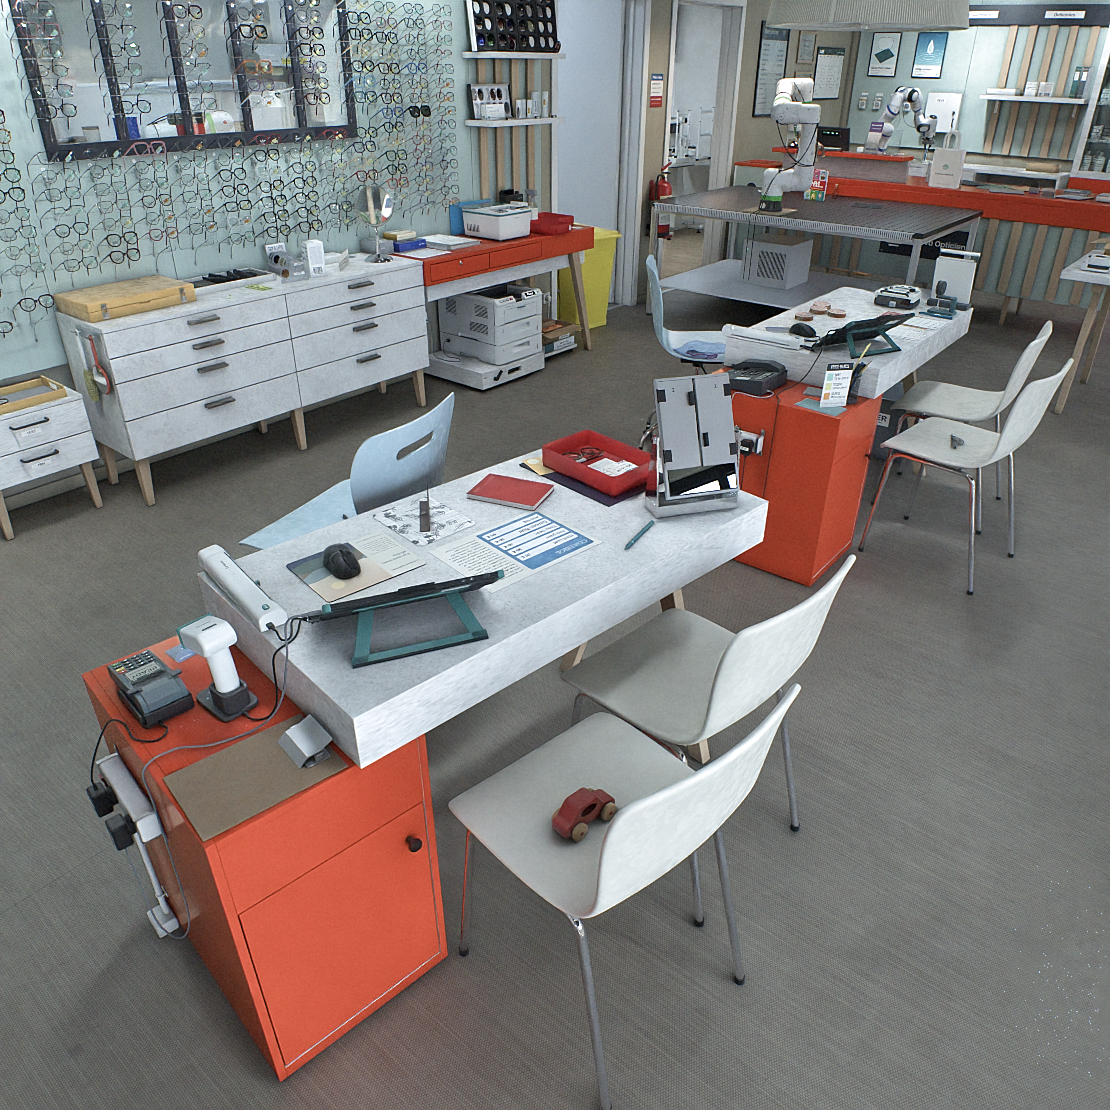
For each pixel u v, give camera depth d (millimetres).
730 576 3085
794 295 5882
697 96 9020
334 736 1383
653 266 3762
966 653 2687
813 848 2014
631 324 6045
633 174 6038
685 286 6085
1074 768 2243
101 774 1529
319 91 7309
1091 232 5448
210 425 3597
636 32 5598
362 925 1523
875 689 2530
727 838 2040
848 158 6340
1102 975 1721
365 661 1403
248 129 3688
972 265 3389
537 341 4982
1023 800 2144
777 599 2954
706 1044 1604
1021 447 4155
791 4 2412
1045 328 3230
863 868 1963
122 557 3176
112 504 3557
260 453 4026
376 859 1480
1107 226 5377
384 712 1332
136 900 1871
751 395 2863
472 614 1479
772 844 2024
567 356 5374
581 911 1307
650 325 6026
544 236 4807
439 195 4665
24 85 3010
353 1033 1617
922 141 7515
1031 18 6859
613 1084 1539
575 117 6105
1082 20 6648
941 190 5925
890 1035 1617
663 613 2084
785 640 1555
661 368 5176
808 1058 1579
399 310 4184
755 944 1791
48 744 2299
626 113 5870
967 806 2128
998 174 7500
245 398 3684
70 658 2634
